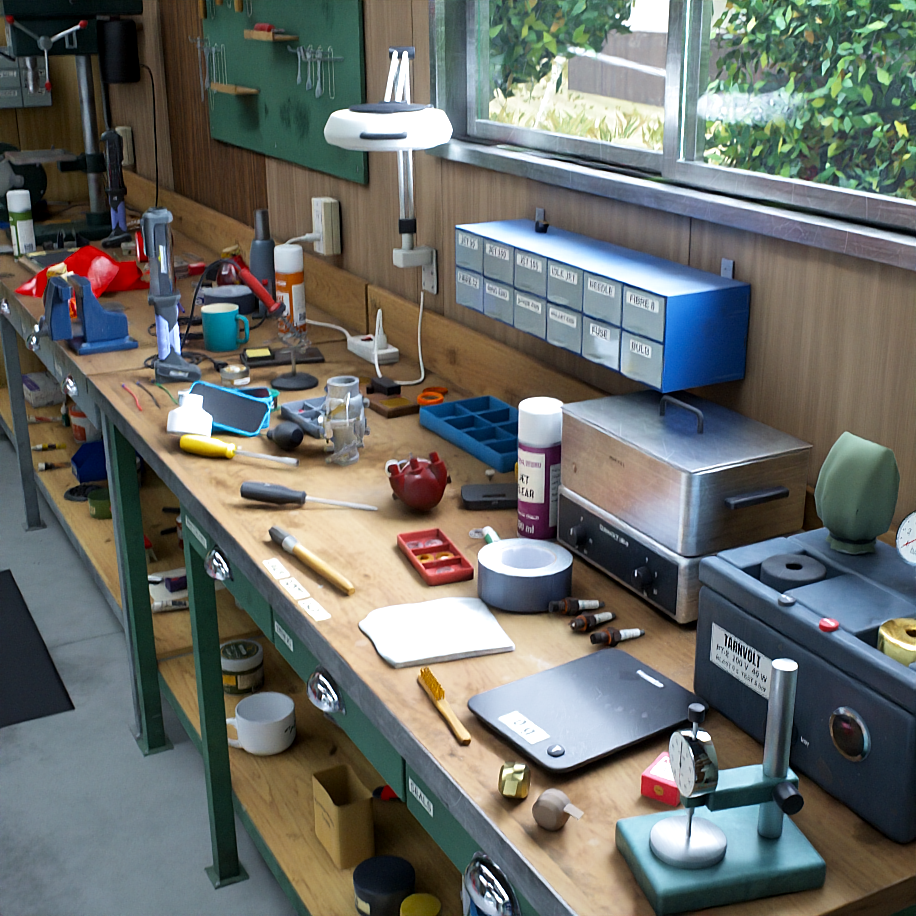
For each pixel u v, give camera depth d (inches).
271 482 81.78
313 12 114.54
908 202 60.09
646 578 63.23
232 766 99.13
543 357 90.12
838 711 48.02
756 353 69.84
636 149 80.04
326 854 88.99
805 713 50.00
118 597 126.73
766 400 69.76
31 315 124.03
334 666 61.33
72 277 112.27
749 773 45.02
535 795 50.05
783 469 62.06
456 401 93.21
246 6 129.49
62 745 116.26
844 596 51.05
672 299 66.96
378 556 71.09
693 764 42.96
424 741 53.69
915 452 60.81
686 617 62.01
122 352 111.10
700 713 43.16
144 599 110.53
